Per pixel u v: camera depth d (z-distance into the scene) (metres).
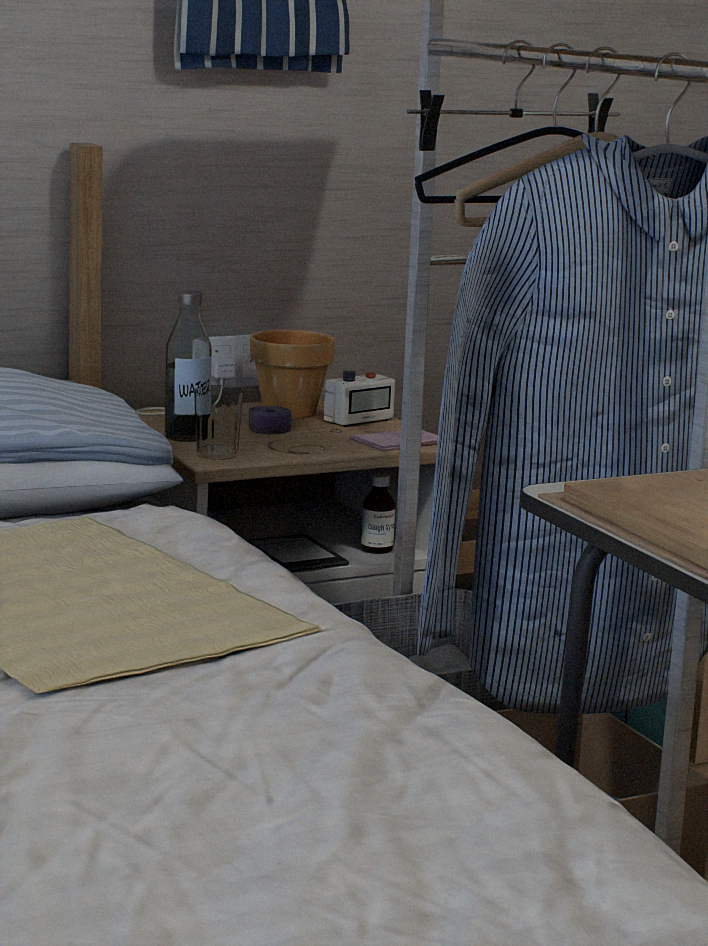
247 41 2.886
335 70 2.996
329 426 2.955
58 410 2.486
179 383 2.783
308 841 1.452
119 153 2.911
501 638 2.154
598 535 1.767
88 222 2.845
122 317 2.984
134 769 1.576
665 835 2.191
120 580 2.045
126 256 2.960
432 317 3.243
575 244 2.042
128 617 1.925
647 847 1.489
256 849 1.440
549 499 1.853
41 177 2.864
